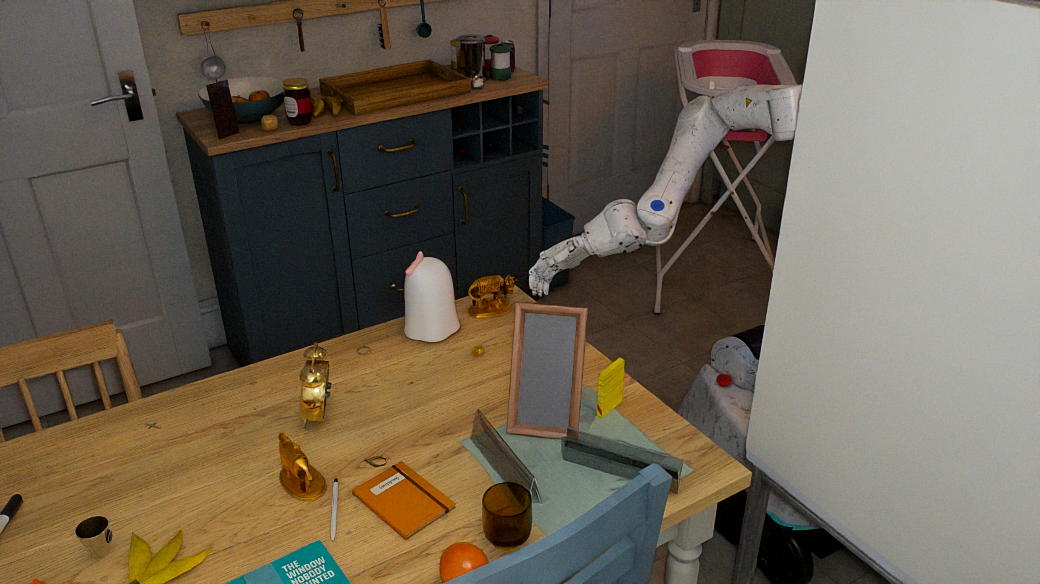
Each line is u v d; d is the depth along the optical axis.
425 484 1.487
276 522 1.425
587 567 1.255
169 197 2.769
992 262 1.111
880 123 1.200
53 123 2.503
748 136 3.027
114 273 2.785
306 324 2.953
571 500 1.463
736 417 2.242
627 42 3.678
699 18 3.834
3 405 2.777
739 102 1.862
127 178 2.688
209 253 3.017
